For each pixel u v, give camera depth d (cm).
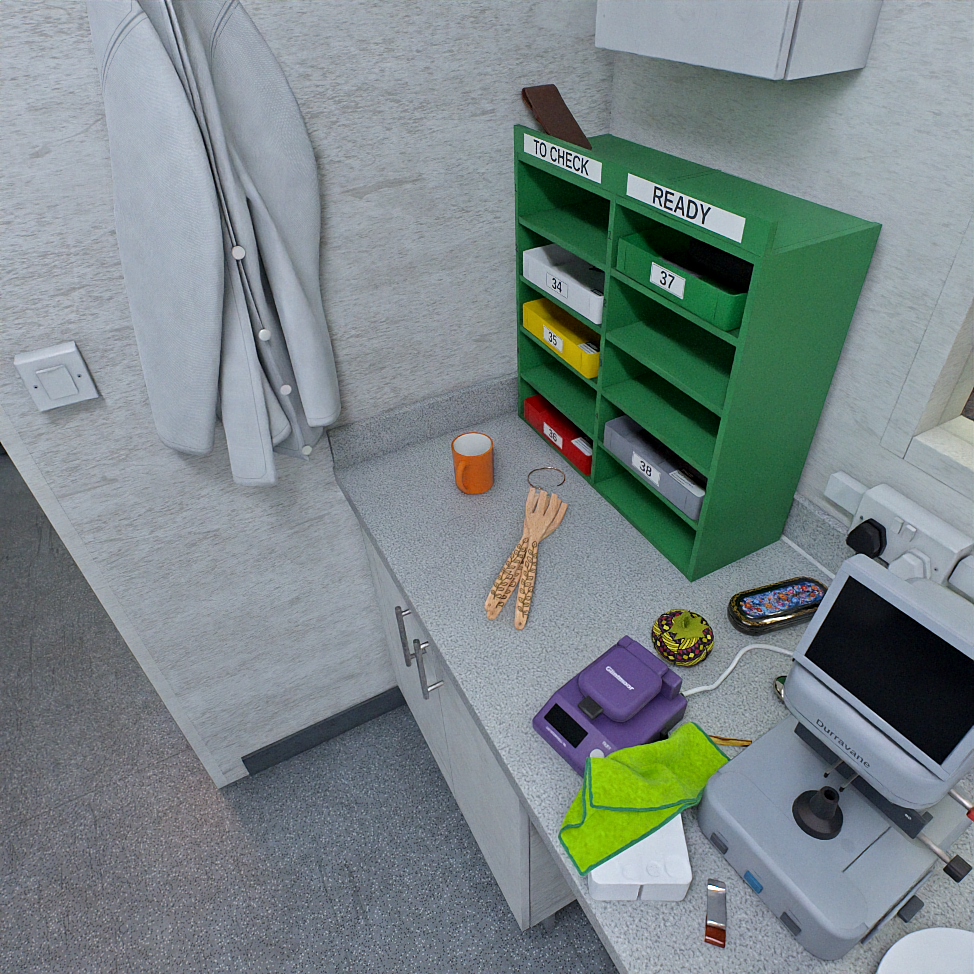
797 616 103.0
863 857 71.1
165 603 139.7
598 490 130.1
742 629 103.3
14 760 190.1
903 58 77.8
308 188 101.7
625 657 90.0
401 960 149.9
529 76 114.3
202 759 172.0
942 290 82.6
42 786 183.9
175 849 170.0
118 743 193.0
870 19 78.2
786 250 78.3
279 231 103.8
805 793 75.2
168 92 78.7
